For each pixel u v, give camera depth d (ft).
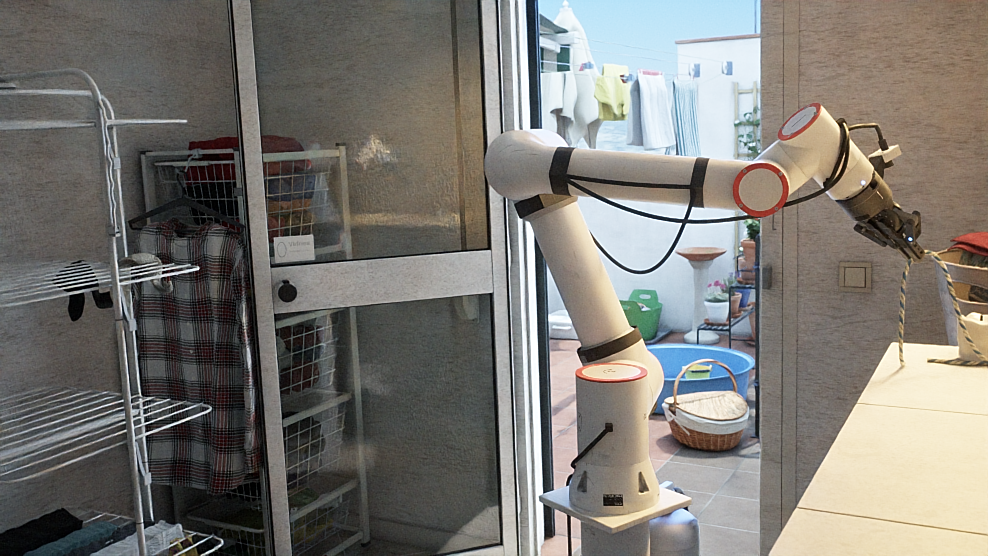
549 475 11.348
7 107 8.715
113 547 8.066
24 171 8.887
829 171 4.907
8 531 8.495
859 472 3.731
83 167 9.443
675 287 22.469
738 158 21.327
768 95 8.703
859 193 4.958
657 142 16.841
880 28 8.195
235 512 11.131
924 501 3.425
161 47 10.238
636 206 22.625
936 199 8.187
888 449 3.976
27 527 8.628
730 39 20.985
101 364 9.713
